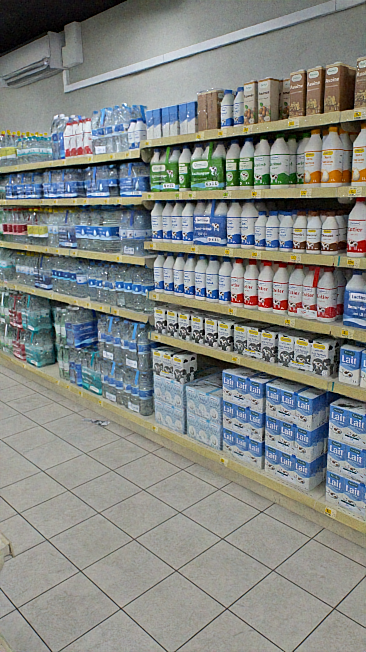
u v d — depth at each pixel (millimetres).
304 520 2573
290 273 2518
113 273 3600
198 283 2954
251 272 2664
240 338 2804
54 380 4301
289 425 2594
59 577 2234
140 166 3171
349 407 2340
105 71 3983
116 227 3523
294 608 2034
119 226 3409
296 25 2748
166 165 2979
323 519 2509
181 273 3062
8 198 4495
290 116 2313
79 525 2583
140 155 3390
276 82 2386
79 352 4047
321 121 2174
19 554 2385
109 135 3317
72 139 3610
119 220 3531
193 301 2972
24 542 2467
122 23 3738
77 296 4012
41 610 2058
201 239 2877
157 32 3501
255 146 2733
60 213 4314
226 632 1932
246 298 2711
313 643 1875
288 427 2601
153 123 2977
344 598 2076
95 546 2425
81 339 4007
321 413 2543
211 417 3015
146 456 3243
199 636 1918
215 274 2858
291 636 1907
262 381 2694
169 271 3129
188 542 2435
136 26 3638
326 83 2168
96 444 3417
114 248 3543
